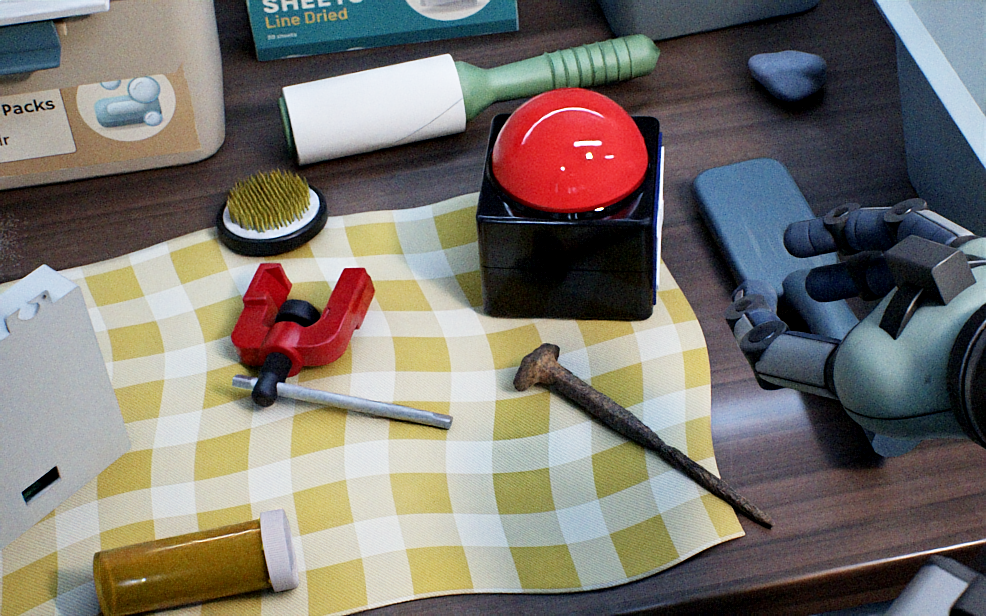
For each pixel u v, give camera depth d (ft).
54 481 3.001
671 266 3.339
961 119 2.907
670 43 3.834
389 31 3.871
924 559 2.834
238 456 3.075
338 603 2.834
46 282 2.855
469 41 3.892
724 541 2.865
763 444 3.012
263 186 3.466
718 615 2.832
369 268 3.385
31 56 3.324
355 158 3.634
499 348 3.215
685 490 2.947
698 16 3.801
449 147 3.637
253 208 3.435
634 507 2.932
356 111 3.531
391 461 3.040
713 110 3.660
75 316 2.869
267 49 3.872
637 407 3.089
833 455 2.984
